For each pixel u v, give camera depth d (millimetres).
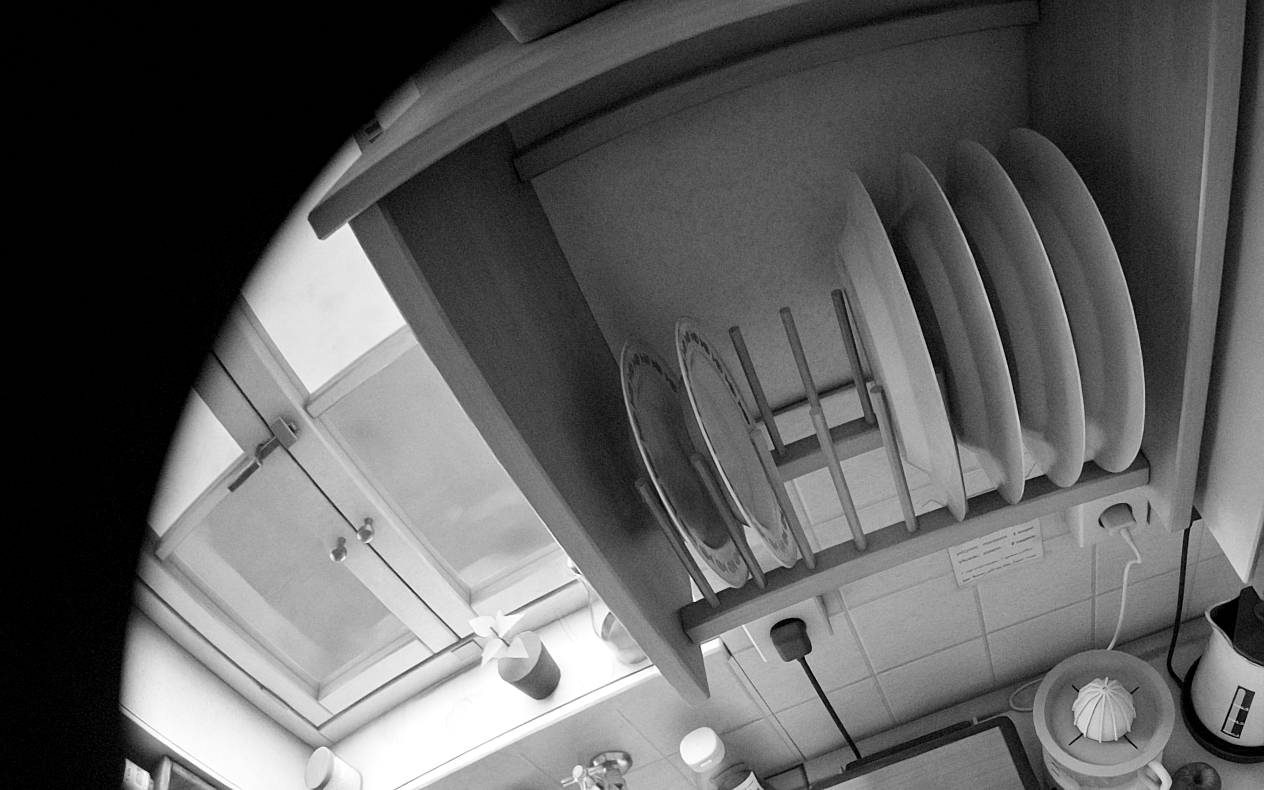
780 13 336
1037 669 1192
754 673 945
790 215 487
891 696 1108
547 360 363
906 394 419
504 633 761
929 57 405
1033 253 372
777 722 1054
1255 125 302
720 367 518
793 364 611
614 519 436
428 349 243
